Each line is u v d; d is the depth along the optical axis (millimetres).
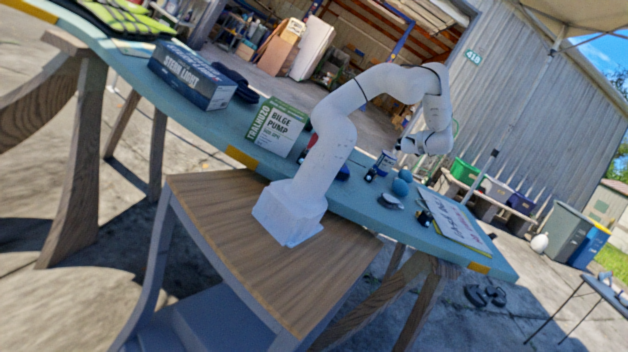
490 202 4114
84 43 454
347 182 781
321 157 503
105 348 442
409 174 1098
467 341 1278
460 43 4161
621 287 4159
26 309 451
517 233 4259
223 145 570
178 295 643
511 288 2259
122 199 789
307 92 5817
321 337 754
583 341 1615
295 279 396
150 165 909
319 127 537
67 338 438
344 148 512
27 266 490
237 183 540
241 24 4974
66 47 421
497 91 4406
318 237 544
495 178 4584
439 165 4314
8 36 1062
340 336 704
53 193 611
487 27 4236
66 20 436
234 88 714
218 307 568
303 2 12353
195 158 1473
